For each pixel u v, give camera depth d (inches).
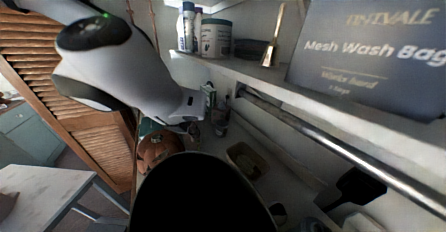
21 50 17.05
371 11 3.97
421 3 3.17
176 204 11.83
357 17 4.28
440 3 2.95
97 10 6.81
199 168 11.47
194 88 47.02
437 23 3.06
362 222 13.47
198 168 11.48
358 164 5.66
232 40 30.78
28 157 41.46
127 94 5.34
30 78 18.91
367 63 4.42
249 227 8.83
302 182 19.44
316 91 6.16
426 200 4.05
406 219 11.39
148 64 5.17
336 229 14.00
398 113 4.10
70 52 3.57
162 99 6.90
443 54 3.12
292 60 6.74
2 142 35.85
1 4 5.32
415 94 3.69
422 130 3.31
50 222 12.05
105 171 35.63
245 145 23.45
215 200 12.85
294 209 15.89
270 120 25.78
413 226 11.05
